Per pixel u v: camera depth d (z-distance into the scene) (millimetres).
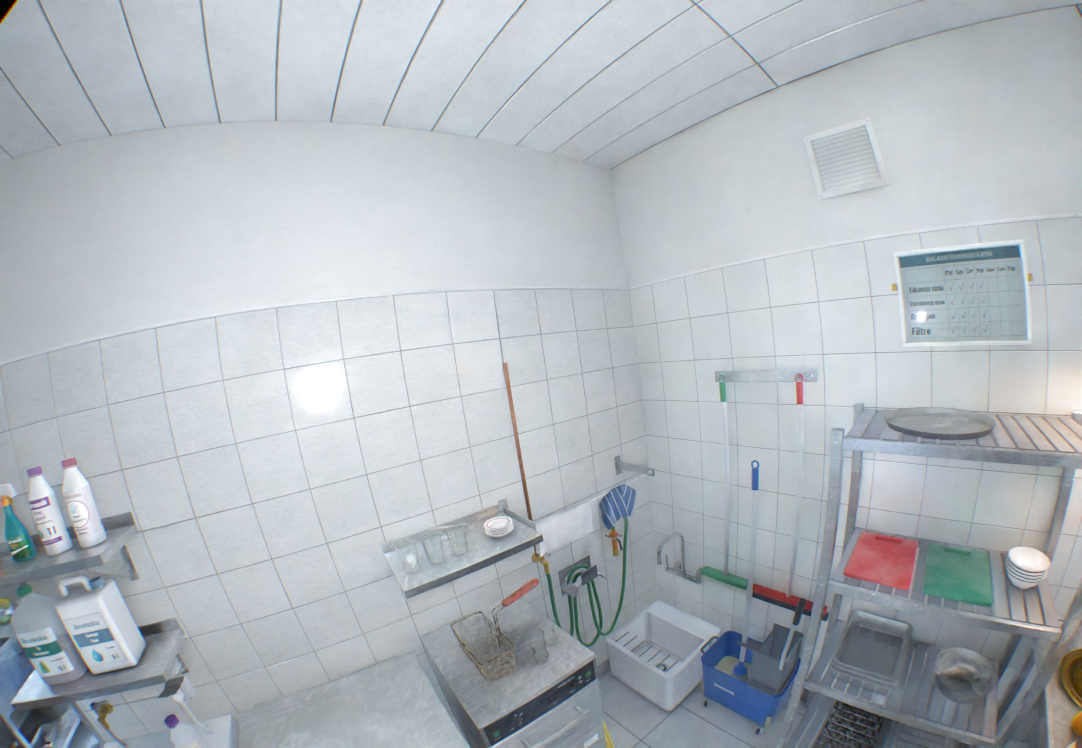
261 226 892
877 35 620
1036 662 452
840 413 1184
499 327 1450
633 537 1991
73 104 311
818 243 1117
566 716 1032
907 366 959
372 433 1167
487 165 1370
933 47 542
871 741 896
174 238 720
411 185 1188
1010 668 616
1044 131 389
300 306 1000
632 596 2021
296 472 1011
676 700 1555
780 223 1210
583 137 1437
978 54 441
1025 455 470
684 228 1554
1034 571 496
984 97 496
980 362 755
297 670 957
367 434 1156
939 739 737
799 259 1191
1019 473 674
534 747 886
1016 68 368
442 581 1021
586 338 1728
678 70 979
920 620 950
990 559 700
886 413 982
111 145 510
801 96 970
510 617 1346
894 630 984
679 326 1703
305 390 1026
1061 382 541
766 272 1309
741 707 1337
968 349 781
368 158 1078
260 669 875
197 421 814
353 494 1127
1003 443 539
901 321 934
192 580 775
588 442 1757
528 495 1561
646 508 2047
